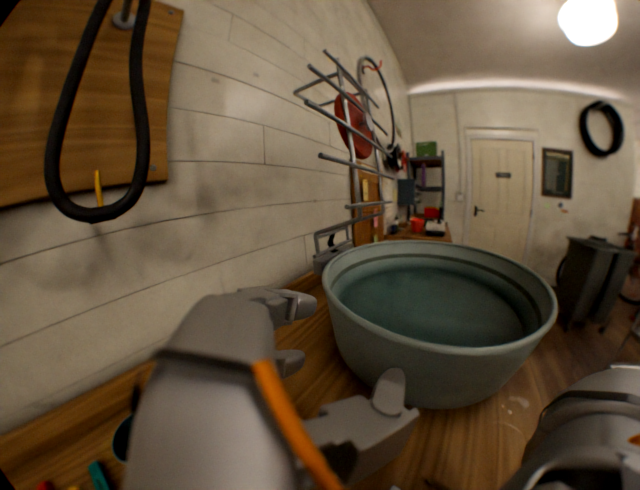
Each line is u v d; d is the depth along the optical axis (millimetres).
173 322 251
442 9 647
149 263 217
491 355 123
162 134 190
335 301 239
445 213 2328
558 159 1248
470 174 1985
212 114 266
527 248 1769
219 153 301
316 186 588
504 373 139
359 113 333
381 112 1092
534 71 921
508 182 1746
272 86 365
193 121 239
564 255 1463
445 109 1881
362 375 240
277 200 456
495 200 1904
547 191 1451
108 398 110
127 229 182
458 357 136
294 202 511
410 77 1745
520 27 511
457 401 164
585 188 1110
